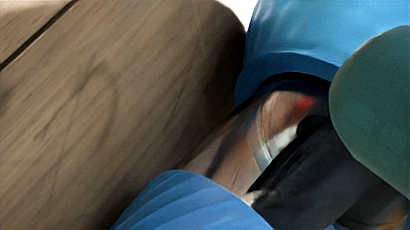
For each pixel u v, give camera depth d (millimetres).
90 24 292
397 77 111
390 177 114
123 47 314
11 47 258
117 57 313
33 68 270
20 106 269
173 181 315
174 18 343
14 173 275
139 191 354
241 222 296
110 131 321
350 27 329
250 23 388
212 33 377
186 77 365
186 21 353
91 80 301
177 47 351
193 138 387
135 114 335
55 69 281
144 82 335
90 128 308
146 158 352
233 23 394
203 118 391
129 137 335
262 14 373
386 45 114
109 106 316
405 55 112
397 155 110
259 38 368
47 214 298
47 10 269
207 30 372
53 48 277
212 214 298
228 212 298
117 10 305
